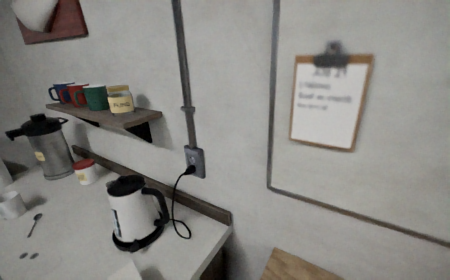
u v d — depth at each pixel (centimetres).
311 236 59.5
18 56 133.4
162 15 59.0
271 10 43.4
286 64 44.1
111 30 73.5
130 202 62.4
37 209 86.1
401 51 33.6
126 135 95.0
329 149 45.8
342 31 36.8
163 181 92.2
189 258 63.5
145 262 62.6
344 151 44.2
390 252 48.7
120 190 62.0
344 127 40.7
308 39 40.1
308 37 40.0
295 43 41.6
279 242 67.4
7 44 137.2
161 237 71.2
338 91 38.9
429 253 44.2
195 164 72.2
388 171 41.1
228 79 55.2
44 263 63.0
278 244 68.0
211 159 70.1
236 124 59.2
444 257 42.8
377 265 51.8
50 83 120.9
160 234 72.0
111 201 62.0
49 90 84.9
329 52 39.1
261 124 54.8
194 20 54.1
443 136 34.7
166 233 72.8
